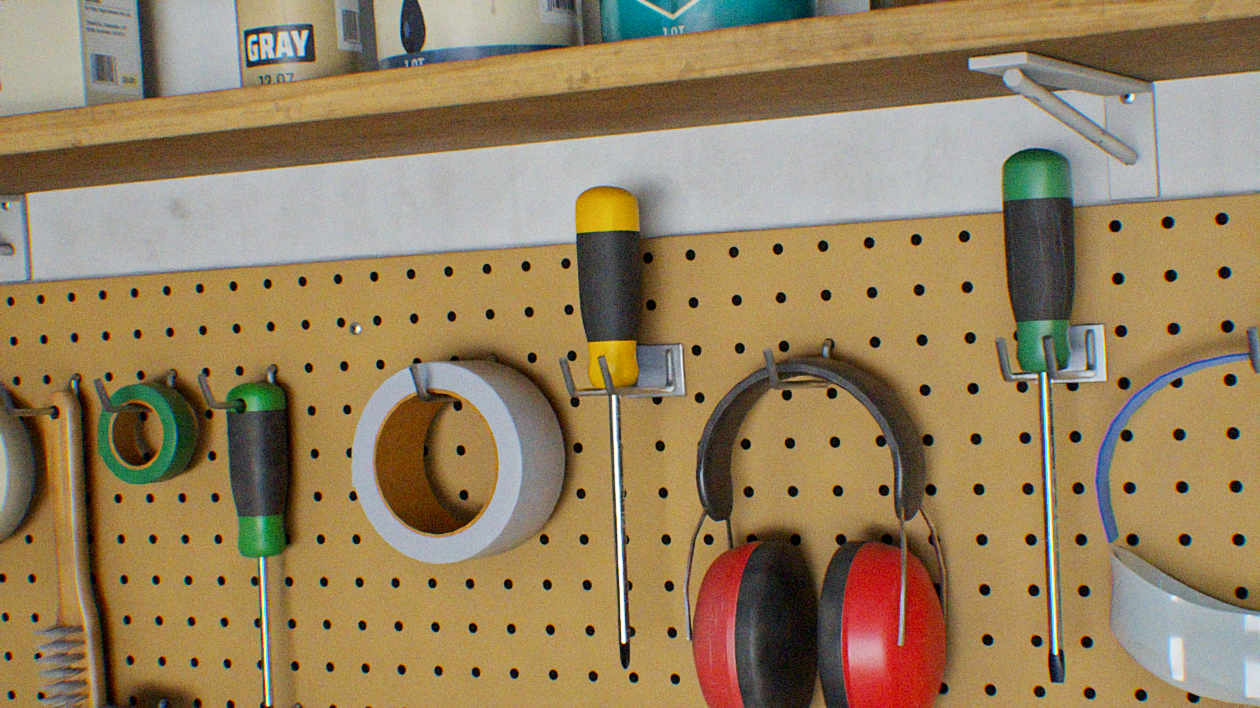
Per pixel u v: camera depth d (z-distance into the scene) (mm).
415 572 1172
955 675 1032
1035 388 1004
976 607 1024
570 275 1115
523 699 1146
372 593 1186
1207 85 979
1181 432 974
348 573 1193
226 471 1227
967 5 762
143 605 1263
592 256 1038
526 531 1092
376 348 1174
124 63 1206
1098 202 1006
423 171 1178
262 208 1230
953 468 1025
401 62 1003
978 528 1021
